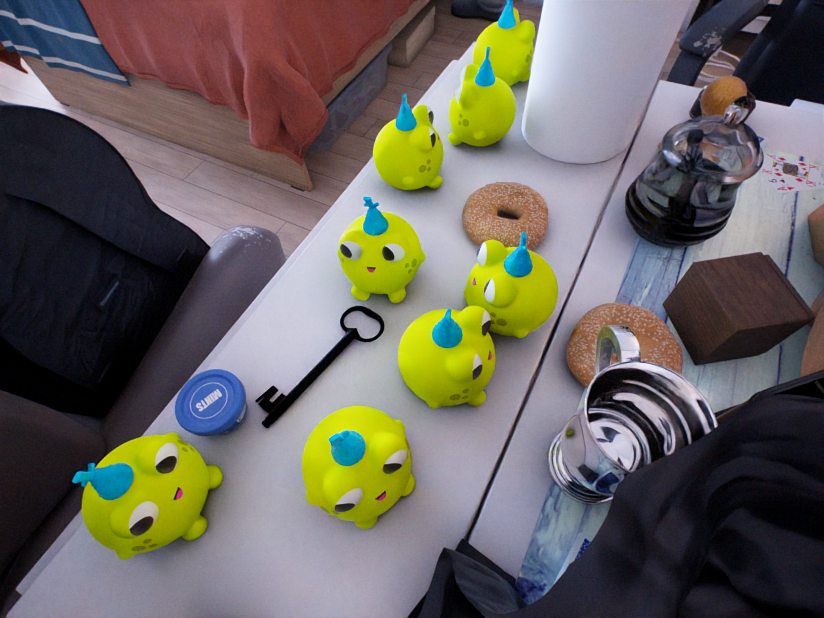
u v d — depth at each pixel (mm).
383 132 440
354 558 299
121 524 250
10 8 1465
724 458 199
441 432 340
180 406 329
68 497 487
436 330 298
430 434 340
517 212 438
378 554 300
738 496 213
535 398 350
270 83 1178
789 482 196
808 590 198
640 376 244
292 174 1515
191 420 324
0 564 433
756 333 312
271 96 1195
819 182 448
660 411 250
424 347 306
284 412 357
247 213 1523
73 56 1534
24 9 1471
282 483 328
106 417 544
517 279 328
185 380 581
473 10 2087
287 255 1411
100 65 1495
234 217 1517
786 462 192
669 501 185
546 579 285
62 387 547
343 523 311
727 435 190
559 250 426
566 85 422
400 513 312
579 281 405
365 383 366
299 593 291
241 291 667
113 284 578
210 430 318
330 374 372
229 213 1528
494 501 312
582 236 433
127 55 1366
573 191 465
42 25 1476
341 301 411
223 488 329
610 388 251
